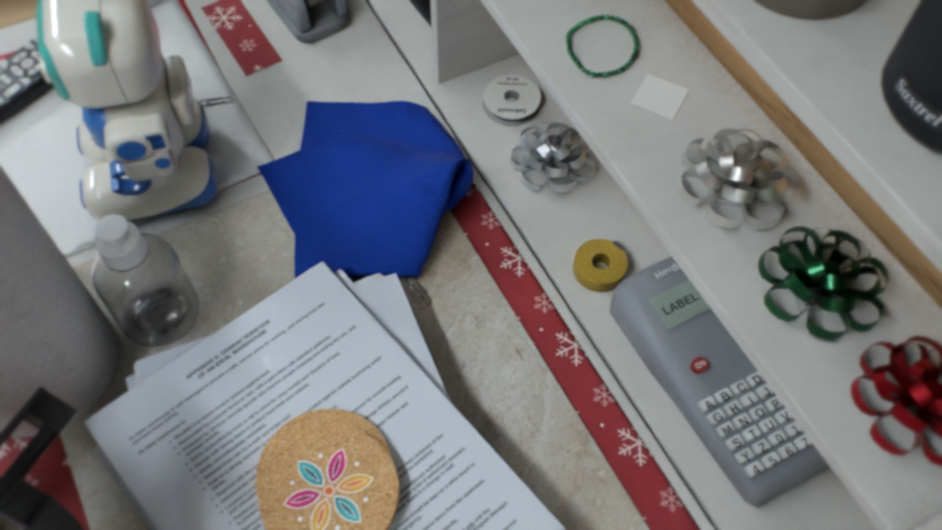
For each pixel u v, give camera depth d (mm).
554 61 673
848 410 535
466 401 730
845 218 605
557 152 828
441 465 653
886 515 504
